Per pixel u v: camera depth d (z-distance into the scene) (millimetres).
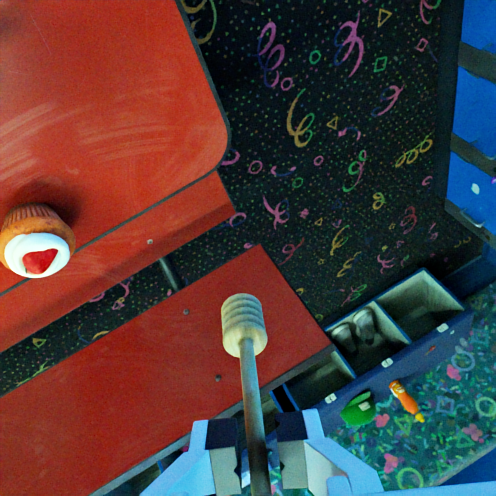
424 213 2272
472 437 2308
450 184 1935
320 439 134
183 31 434
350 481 116
